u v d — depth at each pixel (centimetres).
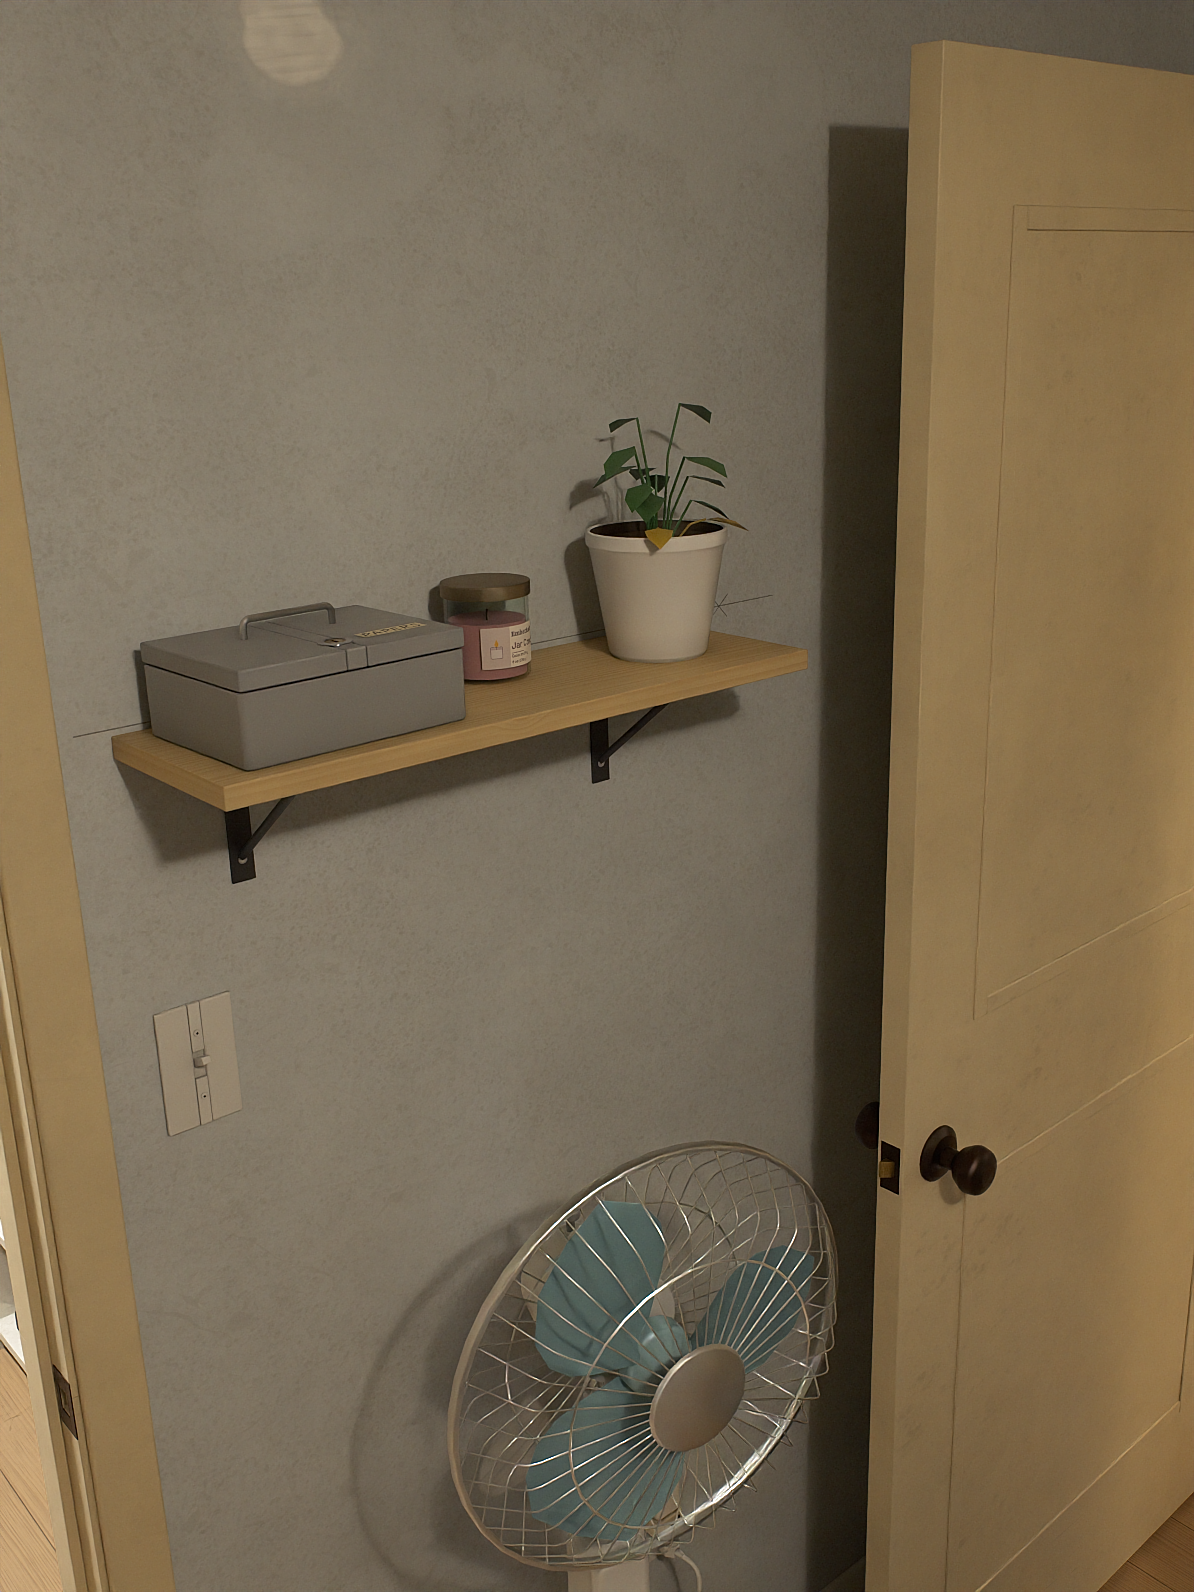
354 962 141.9
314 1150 143.6
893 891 157.2
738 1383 129.7
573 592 149.3
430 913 146.4
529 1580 176.4
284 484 127.0
